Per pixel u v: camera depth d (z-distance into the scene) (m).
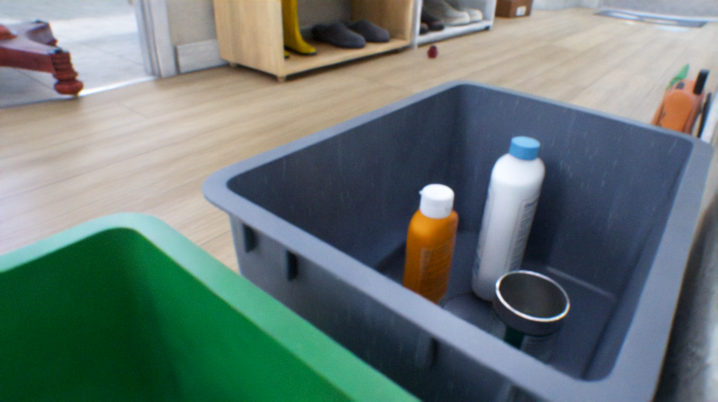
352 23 1.890
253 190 0.398
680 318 0.369
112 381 0.342
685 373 0.272
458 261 0.678
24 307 0.275
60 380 0.309
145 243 0.300
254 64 1.488
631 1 3.719
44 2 2.859
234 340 0.259
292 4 1.561
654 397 0.335
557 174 0.614
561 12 3.486
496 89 0.629
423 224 0.475
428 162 0.649
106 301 0.318
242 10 1.426
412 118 0.574
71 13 2.567
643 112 1.367
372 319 0.293
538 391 0.204
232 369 0.278
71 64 1.215
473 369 0.249
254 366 0.254
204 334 0.287
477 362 0.221
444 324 0.239
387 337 0.290
